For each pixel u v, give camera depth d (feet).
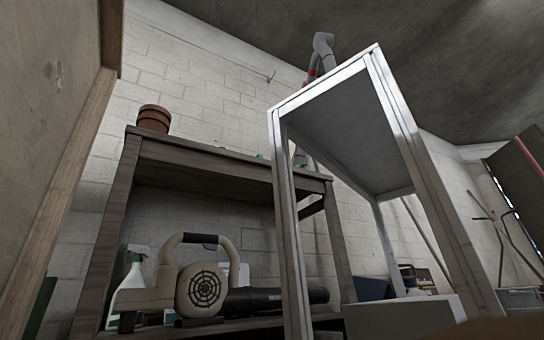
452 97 9.211
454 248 1.127
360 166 3.433
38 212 1.720
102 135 3.602
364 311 1.637
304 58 7.332
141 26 5.026
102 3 2.037
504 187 10.857
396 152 3.156
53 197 1.803
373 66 1.759
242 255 3.851
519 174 10.117
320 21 6.387
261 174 3.197
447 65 7.889
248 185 3.758
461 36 7.017
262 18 6.228
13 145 1.223
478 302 1.016
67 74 1.698
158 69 4.729
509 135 11.774
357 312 1.661
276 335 3.551
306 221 4.866
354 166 3.422
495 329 0.232
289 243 1.679
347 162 3.308
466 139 11.849
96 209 3.131
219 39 6.208
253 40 6.732
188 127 4.458
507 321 0.227
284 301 1.549
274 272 3.997
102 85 2.419
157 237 3.345
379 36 6.860
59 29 1.431
